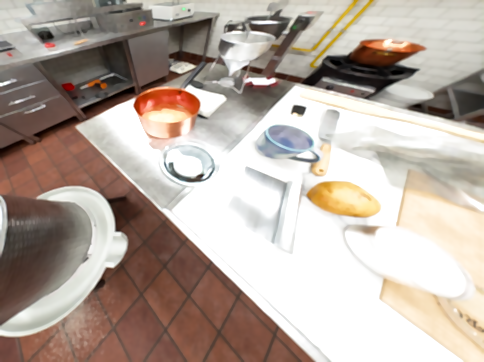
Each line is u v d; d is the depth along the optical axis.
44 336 0.650
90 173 1.208
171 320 0.665
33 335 0.653
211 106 0.504
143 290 0.734
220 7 1.952
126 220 0.956
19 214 0.350
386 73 1.075
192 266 0.787
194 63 2.709
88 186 1.130
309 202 0.299
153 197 0.310
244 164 0.366
